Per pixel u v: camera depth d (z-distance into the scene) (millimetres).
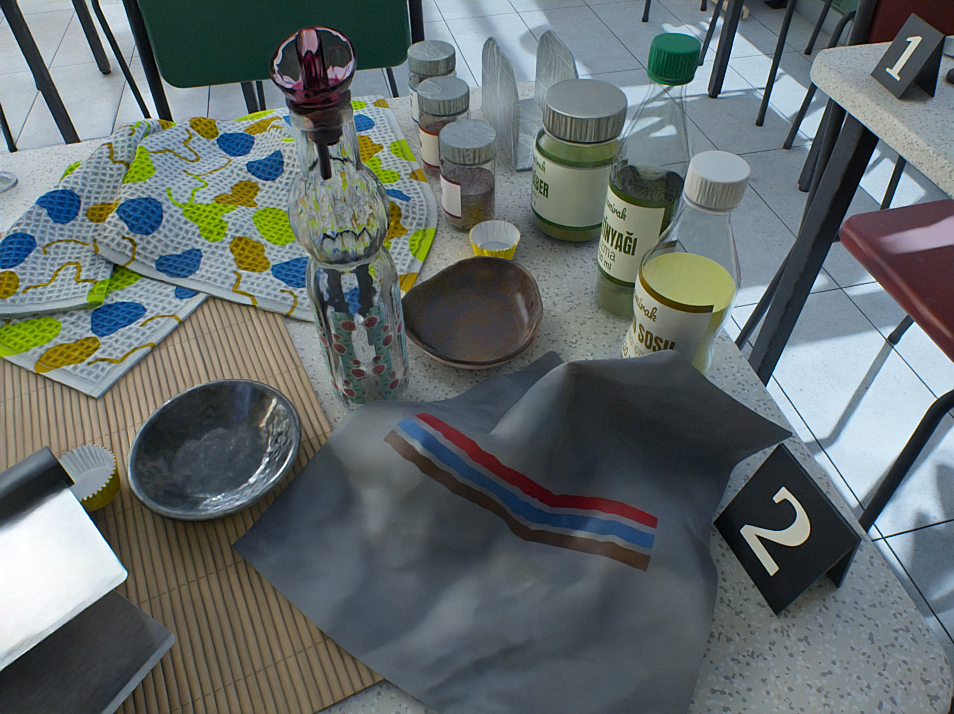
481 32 2660
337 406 468
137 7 975
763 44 2559
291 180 639
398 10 1030
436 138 614
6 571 327
